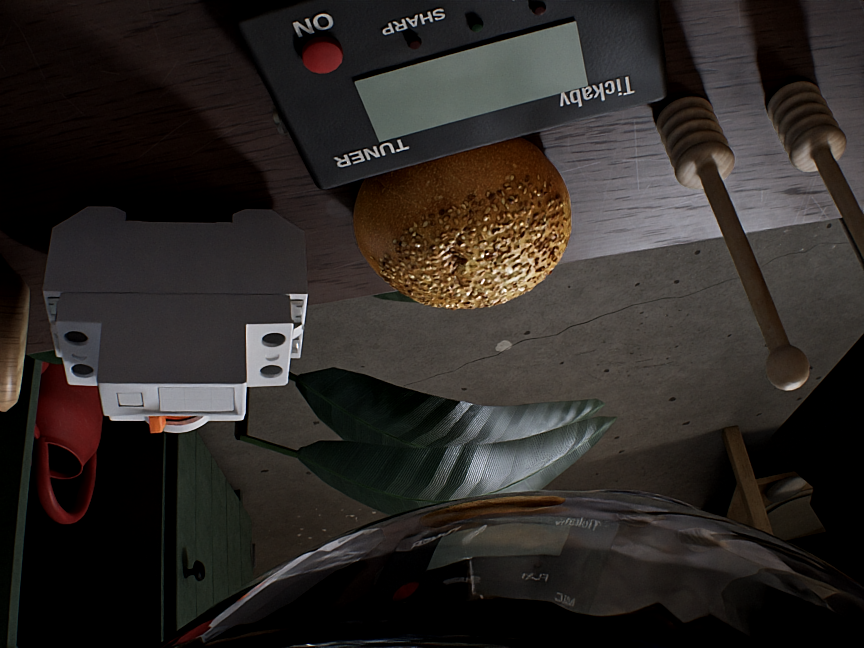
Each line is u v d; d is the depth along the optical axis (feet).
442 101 0.903
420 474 1.655
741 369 6.663
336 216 1.139
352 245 1.182
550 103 0.925
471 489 1.694
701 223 1.234
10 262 1.121
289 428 6.488
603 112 0.943
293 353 1.130
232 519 6.434
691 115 1.041
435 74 0.876
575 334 6.052
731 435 7.261
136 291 1.008
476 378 6.298
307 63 0.839
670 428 7.192
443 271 1.056
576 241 1.231
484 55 0.866
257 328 1.018
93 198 1.060
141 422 5.579
